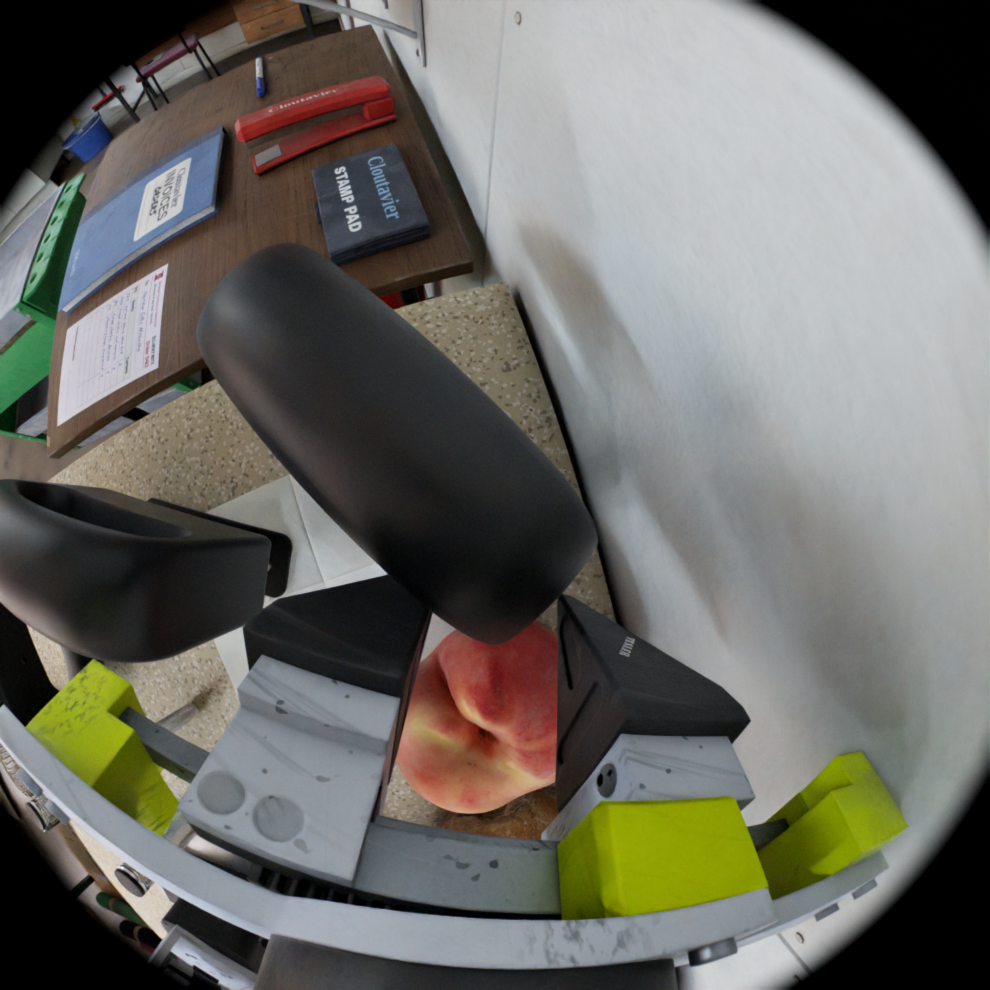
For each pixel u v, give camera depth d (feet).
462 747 0.442
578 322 0.508
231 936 0.407
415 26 0.502
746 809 0.336
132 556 0.273
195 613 0.363
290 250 0.240
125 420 3.139
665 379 0.354
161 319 0.733
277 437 0.226
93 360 0.717
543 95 0.303
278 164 0.754
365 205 0.713
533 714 0.424
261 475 0.670
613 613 0.690
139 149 0.747
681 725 0.176
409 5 0.479
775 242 0.164
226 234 0.750
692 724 0.175
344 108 0.678
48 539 0.217
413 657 0.194
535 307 0.660
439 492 0.217
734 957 0.311
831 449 0.183
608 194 0.307
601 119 0.248
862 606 0.175
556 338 0.615
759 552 0.283
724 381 0.270
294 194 0.763
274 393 0.215
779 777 0.272
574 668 0.281
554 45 0.225
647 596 0.562
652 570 0.521
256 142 0.655
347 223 0.709
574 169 0.338
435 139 0.881
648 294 0.325
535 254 0.560
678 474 0.387
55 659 0.612
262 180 0.761
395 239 0.736
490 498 0.223
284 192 0.762
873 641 0.165
